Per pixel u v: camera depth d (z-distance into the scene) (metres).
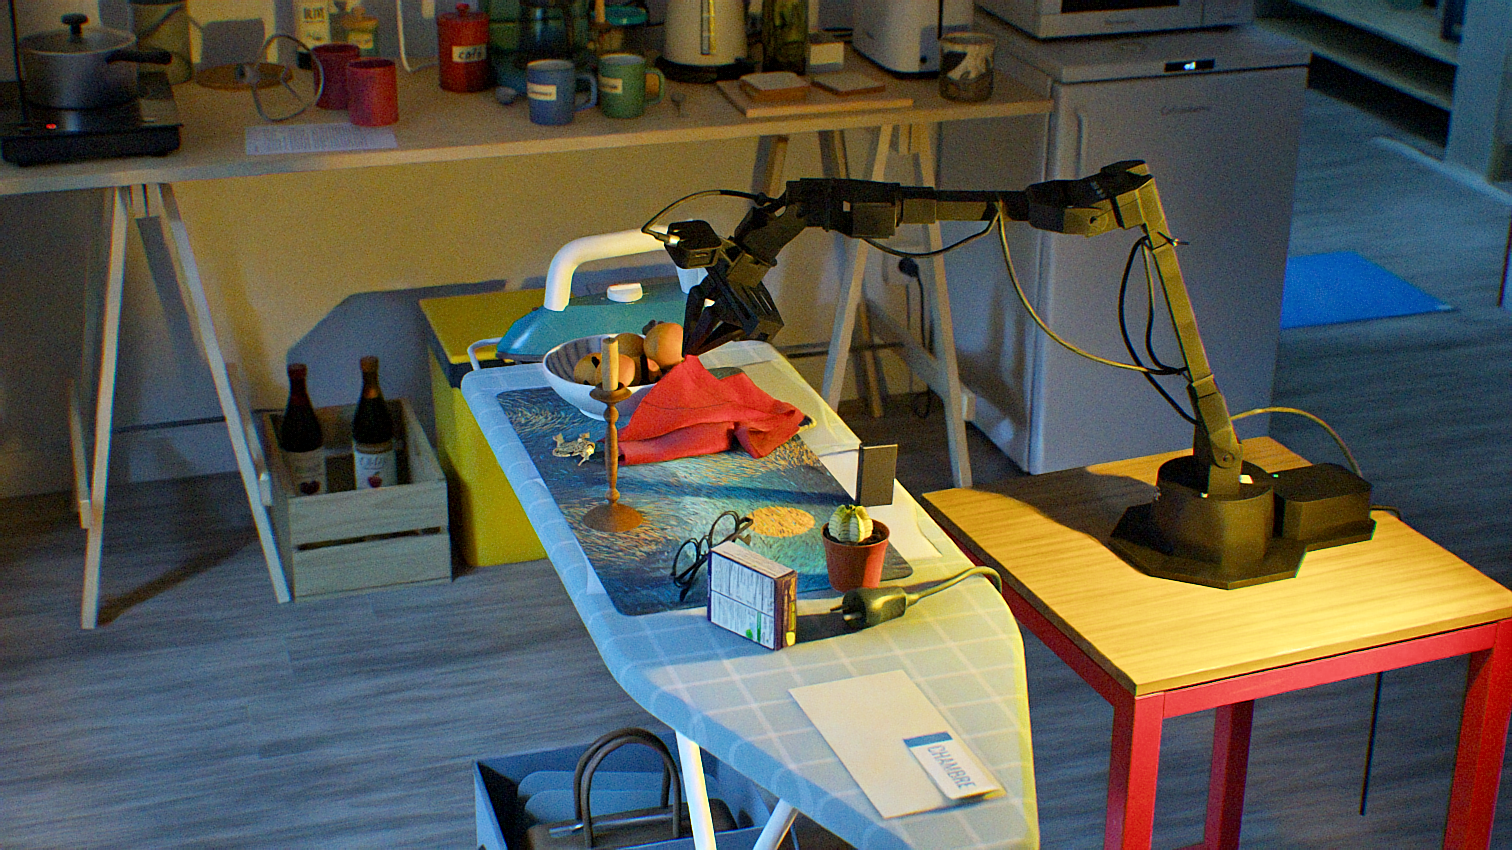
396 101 3.723
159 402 4.284
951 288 4.581
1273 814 3.287
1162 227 2.312
